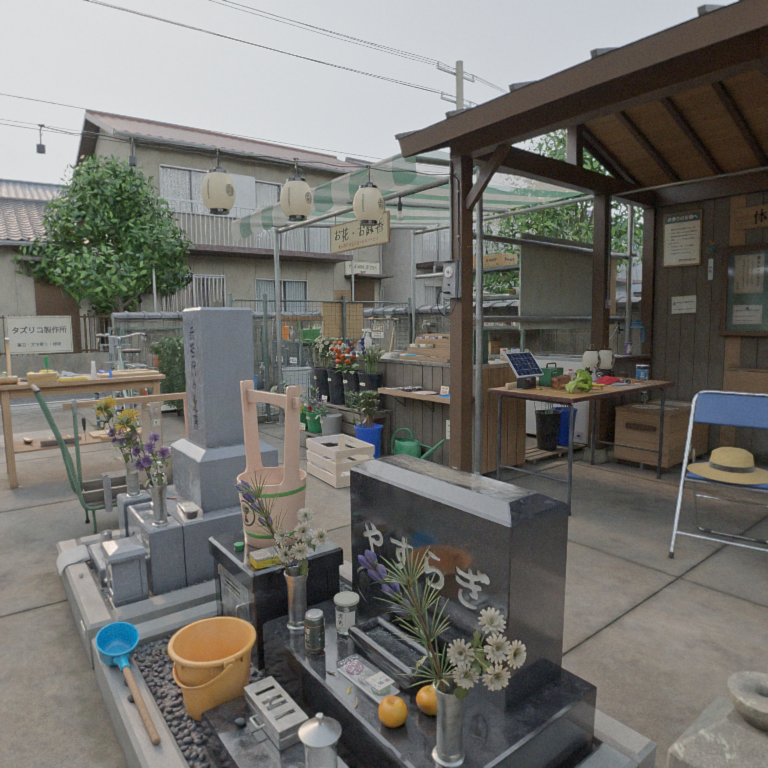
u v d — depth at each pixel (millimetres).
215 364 2303
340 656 1378
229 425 2363
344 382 4903
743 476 2392
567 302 4528
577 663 1802
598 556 2645
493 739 1082
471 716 1152
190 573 2131
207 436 2306
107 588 2020
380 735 1101
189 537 2118
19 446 4047
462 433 3401
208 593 2019
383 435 4895
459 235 3270
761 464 4249
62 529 3053
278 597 1620
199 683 1337
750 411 2586
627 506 3357
